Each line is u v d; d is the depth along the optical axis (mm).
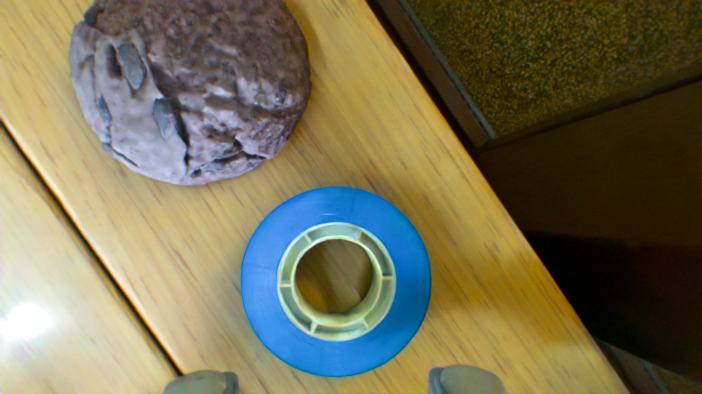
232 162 165
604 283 249
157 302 177
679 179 232
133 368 177
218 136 159
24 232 174
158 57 154
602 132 421
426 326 182
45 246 175
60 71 174
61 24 174
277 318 160
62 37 174
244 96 158
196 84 155
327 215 161
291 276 161
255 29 158
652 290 211
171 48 154
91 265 176
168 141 157
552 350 185
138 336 177
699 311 190
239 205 178
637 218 222
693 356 215
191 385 98
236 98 158
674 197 218
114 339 176
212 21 155
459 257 183
